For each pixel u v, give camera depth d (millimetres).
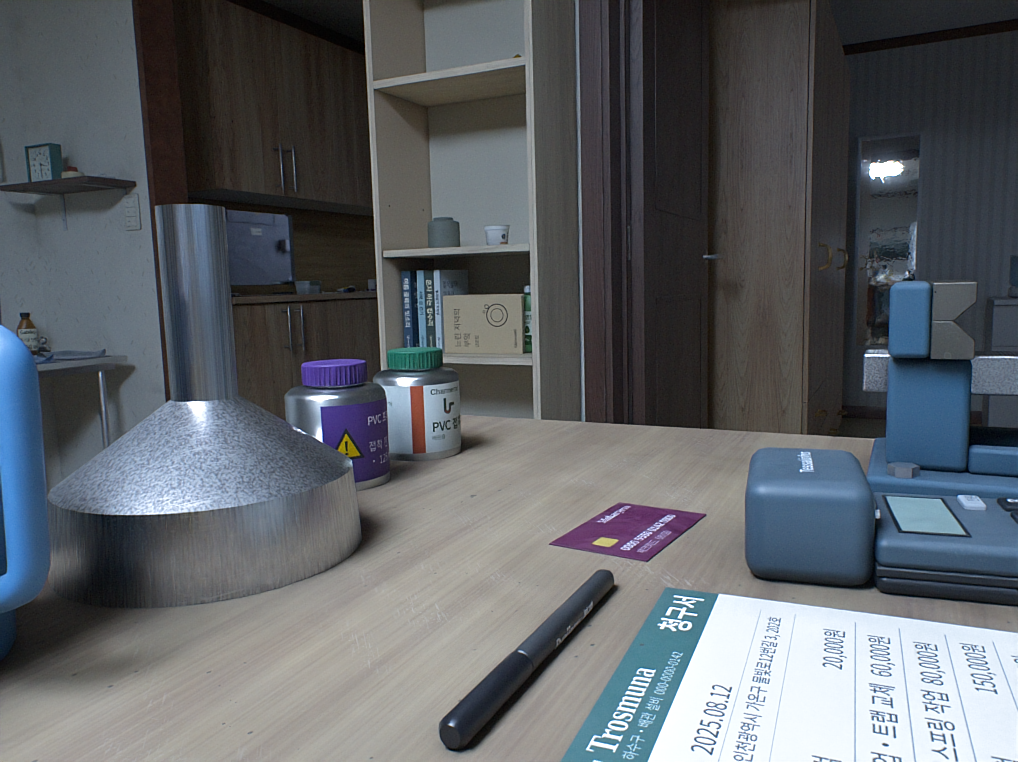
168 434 375
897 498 388
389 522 454
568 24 1900
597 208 1964
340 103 3919
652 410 2194
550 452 627
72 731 248
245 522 351
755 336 3059
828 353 3750
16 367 247
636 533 419
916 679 257
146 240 2688
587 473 556
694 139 2603
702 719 237
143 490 350
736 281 3066
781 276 2991
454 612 328
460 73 1809
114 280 2781
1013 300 4299
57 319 2940
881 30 4594
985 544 323
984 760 215
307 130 3711
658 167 2185
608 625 312
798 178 2924
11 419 248
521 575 367
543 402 1834
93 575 346
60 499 362
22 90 2869
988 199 4669
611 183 1955
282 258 4031
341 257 4455
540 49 1763
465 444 667
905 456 485
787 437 660
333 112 3874
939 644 281
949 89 4690
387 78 1966
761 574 351
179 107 2713
